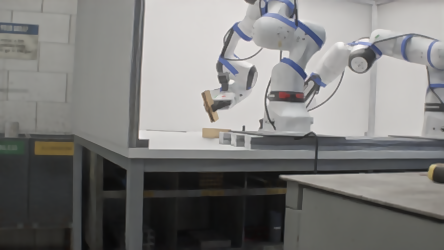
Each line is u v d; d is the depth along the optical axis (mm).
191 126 2861
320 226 839
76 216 2576
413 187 839
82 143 2300
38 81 3390
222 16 2906
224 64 2234
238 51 2955
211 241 3269
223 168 1538
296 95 1690
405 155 1814
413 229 644
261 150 1576
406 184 878
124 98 1444
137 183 1435
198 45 2856
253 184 3533
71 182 3052
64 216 3102
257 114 3021
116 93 1549
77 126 2357
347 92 3275
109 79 1661
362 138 1776
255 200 3992
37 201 3004
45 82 3410
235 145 1670
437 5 2819
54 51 3424
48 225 3092
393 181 918
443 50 1927
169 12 2780
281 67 1710
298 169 1643
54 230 3474
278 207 3813
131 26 1400
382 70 3274
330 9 3198
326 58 2232
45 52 3399
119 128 1494
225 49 2225
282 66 1709
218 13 2895
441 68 1989
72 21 3464
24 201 2971
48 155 2946
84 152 3405
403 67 3091
